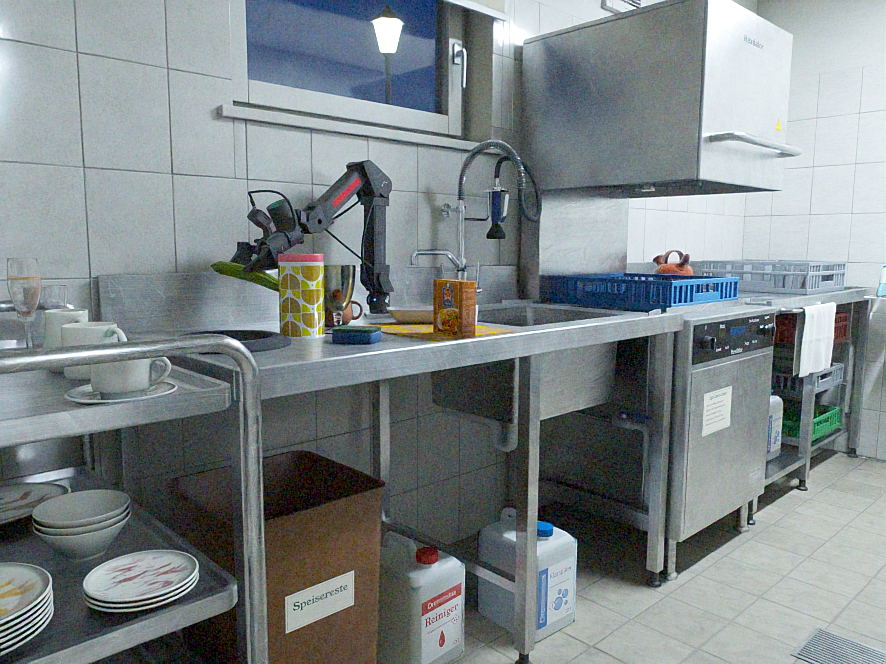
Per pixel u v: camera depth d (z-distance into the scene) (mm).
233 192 1827
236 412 1158
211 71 1755
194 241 1766
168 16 1670
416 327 1754
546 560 1893
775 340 3274
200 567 1105
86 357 817
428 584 1722
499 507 2704
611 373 2139
